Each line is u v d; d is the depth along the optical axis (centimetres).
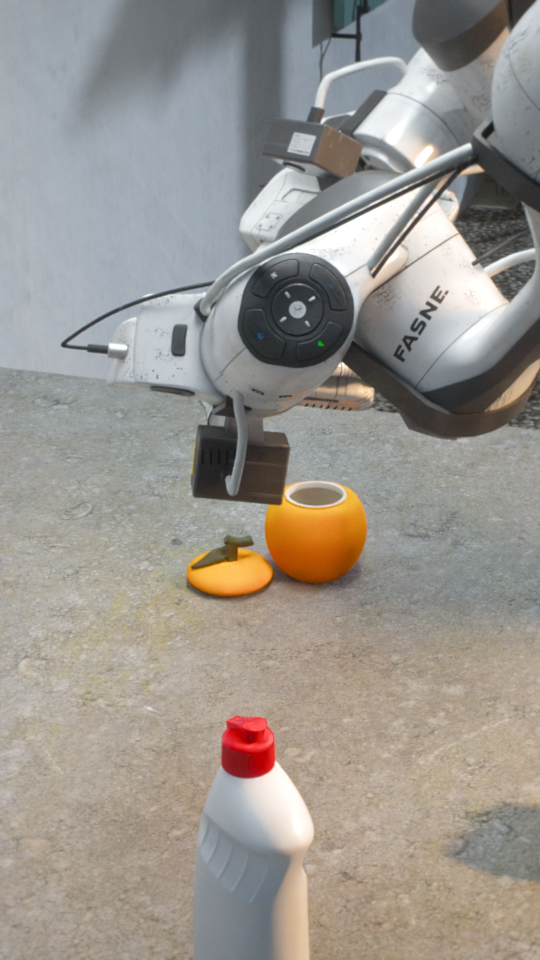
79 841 139.0
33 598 176.5
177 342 116.3
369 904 131.4
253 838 104.2
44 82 268.3
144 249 318.6
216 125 349.1
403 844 138.3
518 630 169.6
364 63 139.3
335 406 128.7
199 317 116.3
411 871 135.1
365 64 139.2
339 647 166.9
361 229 106.3
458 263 108.4
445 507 195.3
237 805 104.9
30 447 212.0
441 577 179.9
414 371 108.5
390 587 178.0
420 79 141.3
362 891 132.9
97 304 300.0
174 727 154.2
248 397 113.6
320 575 177.0
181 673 162.7
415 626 170.5
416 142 138.9
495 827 140.2
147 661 164.8
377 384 110.7
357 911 130.7
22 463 207.6
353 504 176.7
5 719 155.7
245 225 145.8
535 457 207.9
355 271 104.4
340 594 176.7
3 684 161.2
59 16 270.7
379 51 472.5
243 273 105.1
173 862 136.4
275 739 152.3
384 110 140.4
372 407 449.4
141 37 304.6
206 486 122.8
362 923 129.4
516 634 168.9
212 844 108.6
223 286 106.7
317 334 103.0
